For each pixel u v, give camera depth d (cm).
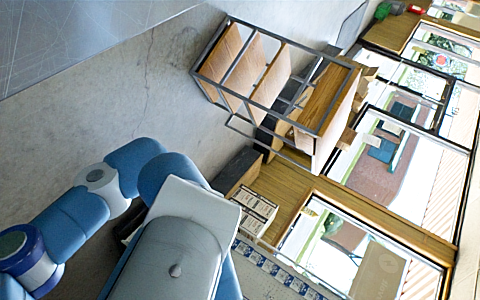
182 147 266.2
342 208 407.9
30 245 10.0
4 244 10.1
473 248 347.1
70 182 176.7
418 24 802.4
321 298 213.9
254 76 256.3
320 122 194.7
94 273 242.0
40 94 137.5
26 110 135.5
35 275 10.1
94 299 260.6
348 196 417.2
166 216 6.4
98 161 187.9
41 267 10.2
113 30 27.3
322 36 467.7
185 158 11.0
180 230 6.1
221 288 10.4
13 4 20.1
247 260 227.3
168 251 5.7
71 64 25.4
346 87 196.5
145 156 13.0
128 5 27.4
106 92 168.3
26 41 21.8
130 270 5.4
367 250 376.3
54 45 23.5
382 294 343.6
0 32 20.2
